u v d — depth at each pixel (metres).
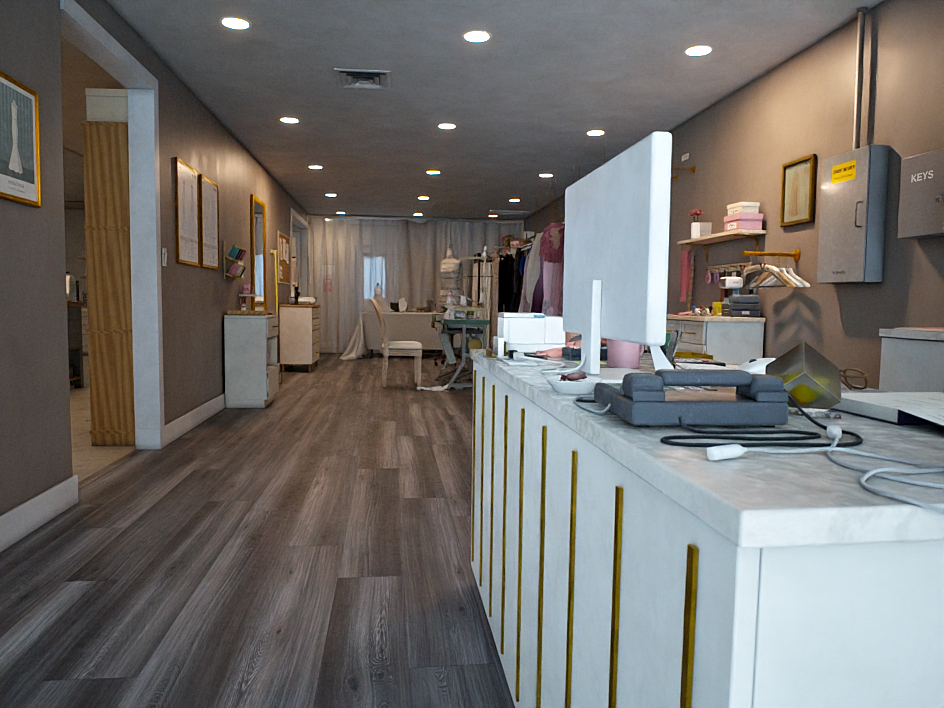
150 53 3.919
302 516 2.859
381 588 2.149
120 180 4.059
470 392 6.887
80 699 1.518
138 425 4.073
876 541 0.504
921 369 2.412
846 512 0.499
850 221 3.289
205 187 5.091
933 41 2.892
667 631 0.642
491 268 10.474
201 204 4.979
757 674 0.522
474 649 1.776
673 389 0.921
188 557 2.382
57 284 2.839
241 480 3.416
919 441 0.749
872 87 3.273
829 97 3.602
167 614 1.945
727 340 4.199
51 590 2.087
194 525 2.722
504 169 7.472
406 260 11.714
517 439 1.404
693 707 0.585
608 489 0.819
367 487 3.321
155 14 3.466
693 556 0.577
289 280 9.369
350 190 9.007
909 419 0.852
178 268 4.485
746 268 4.003
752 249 4.387
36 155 2.634
